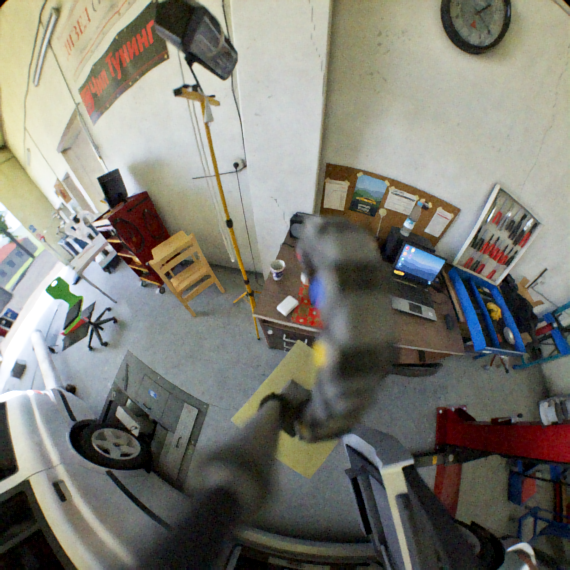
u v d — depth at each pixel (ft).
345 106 1.441
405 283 2.603
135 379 3.451
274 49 0.703
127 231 3.234
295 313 2.339
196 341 4.456
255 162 2.396
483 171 1.130
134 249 3.532
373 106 1.293
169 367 3.881
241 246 5.101
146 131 1.945
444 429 2.384
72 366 3.051
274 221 3.523
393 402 3.277
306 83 1.101
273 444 0.297
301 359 1.990
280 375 1.868
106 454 1.208
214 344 4.434
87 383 2.886
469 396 2.759
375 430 1.706
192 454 2.476
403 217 2.734
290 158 2.224
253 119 1.691
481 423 1.503
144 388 3.344
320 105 1.352
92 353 3.638
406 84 0.798
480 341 1.552
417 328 2.120
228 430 3.020
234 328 4.763
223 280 5.886
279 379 1.838
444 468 1.641
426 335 2.030
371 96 1.167
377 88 1.027
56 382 1.910
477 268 2.357
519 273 1.847
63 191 3.355
